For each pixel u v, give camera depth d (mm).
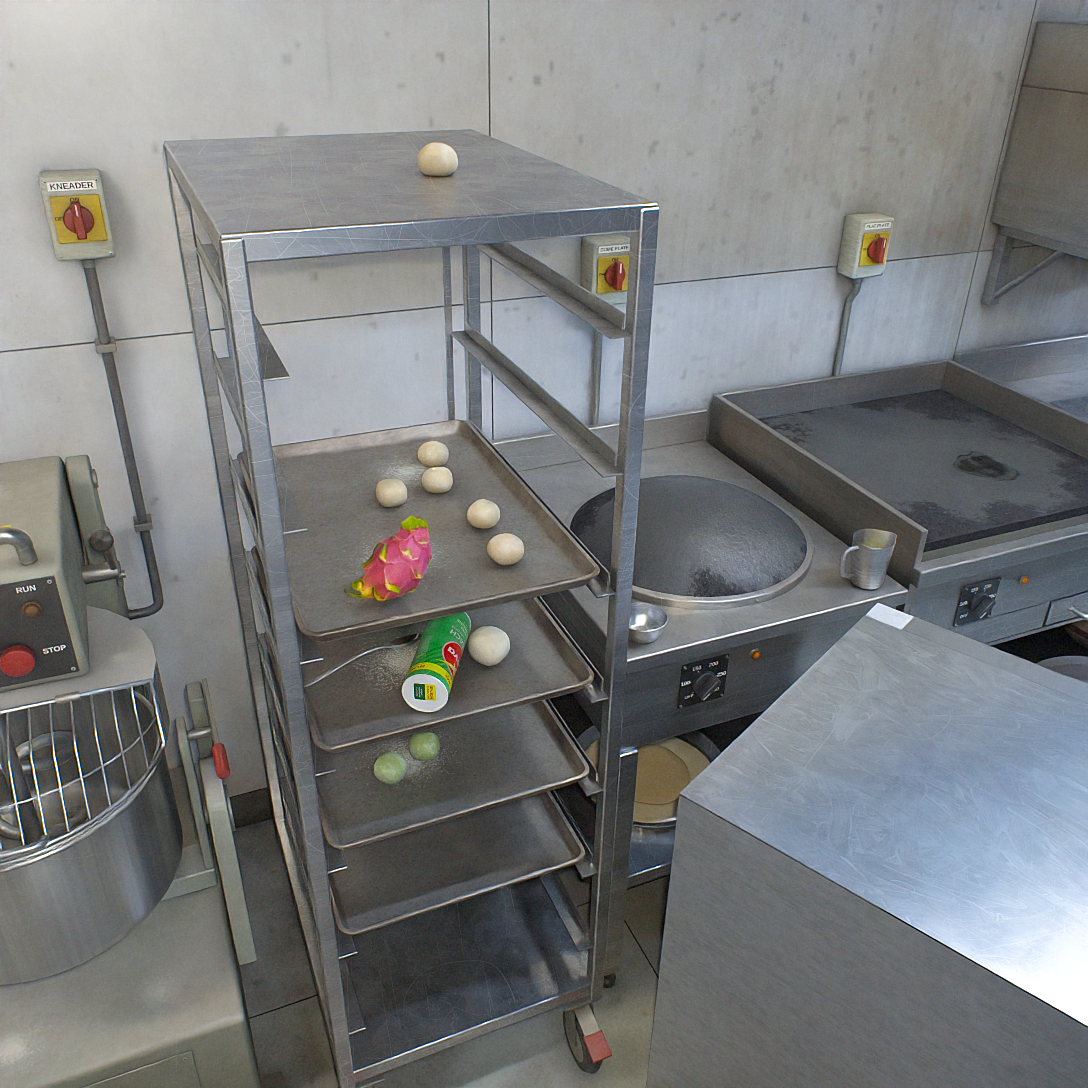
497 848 1671
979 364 2561
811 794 1255
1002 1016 1048
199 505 1936
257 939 2080
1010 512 1965
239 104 1639
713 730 2214
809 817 1221
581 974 1788
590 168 1930
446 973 1785
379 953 1818
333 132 1716
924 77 2132
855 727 1369
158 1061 1569
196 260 1514
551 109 1847
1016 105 2262
